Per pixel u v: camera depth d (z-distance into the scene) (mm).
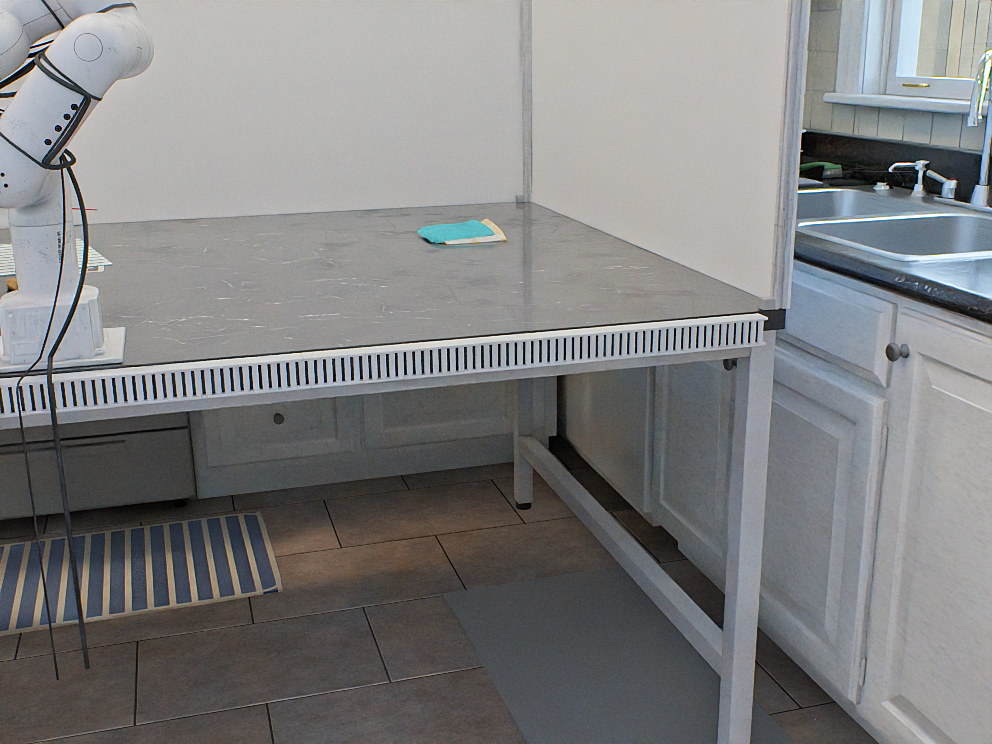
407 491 3268
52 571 2786
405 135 2800
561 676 2295
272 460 3171
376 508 3152
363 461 3345
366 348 1560
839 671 2012
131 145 2624
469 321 1691
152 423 3011
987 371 1568
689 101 2001
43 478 2975
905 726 1834
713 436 2413
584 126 2510
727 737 1972
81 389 1445
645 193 2222
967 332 1611
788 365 2083
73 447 2953
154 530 3013
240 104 2668
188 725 2161
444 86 2794
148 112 2615
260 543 2927
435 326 1663
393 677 2315
